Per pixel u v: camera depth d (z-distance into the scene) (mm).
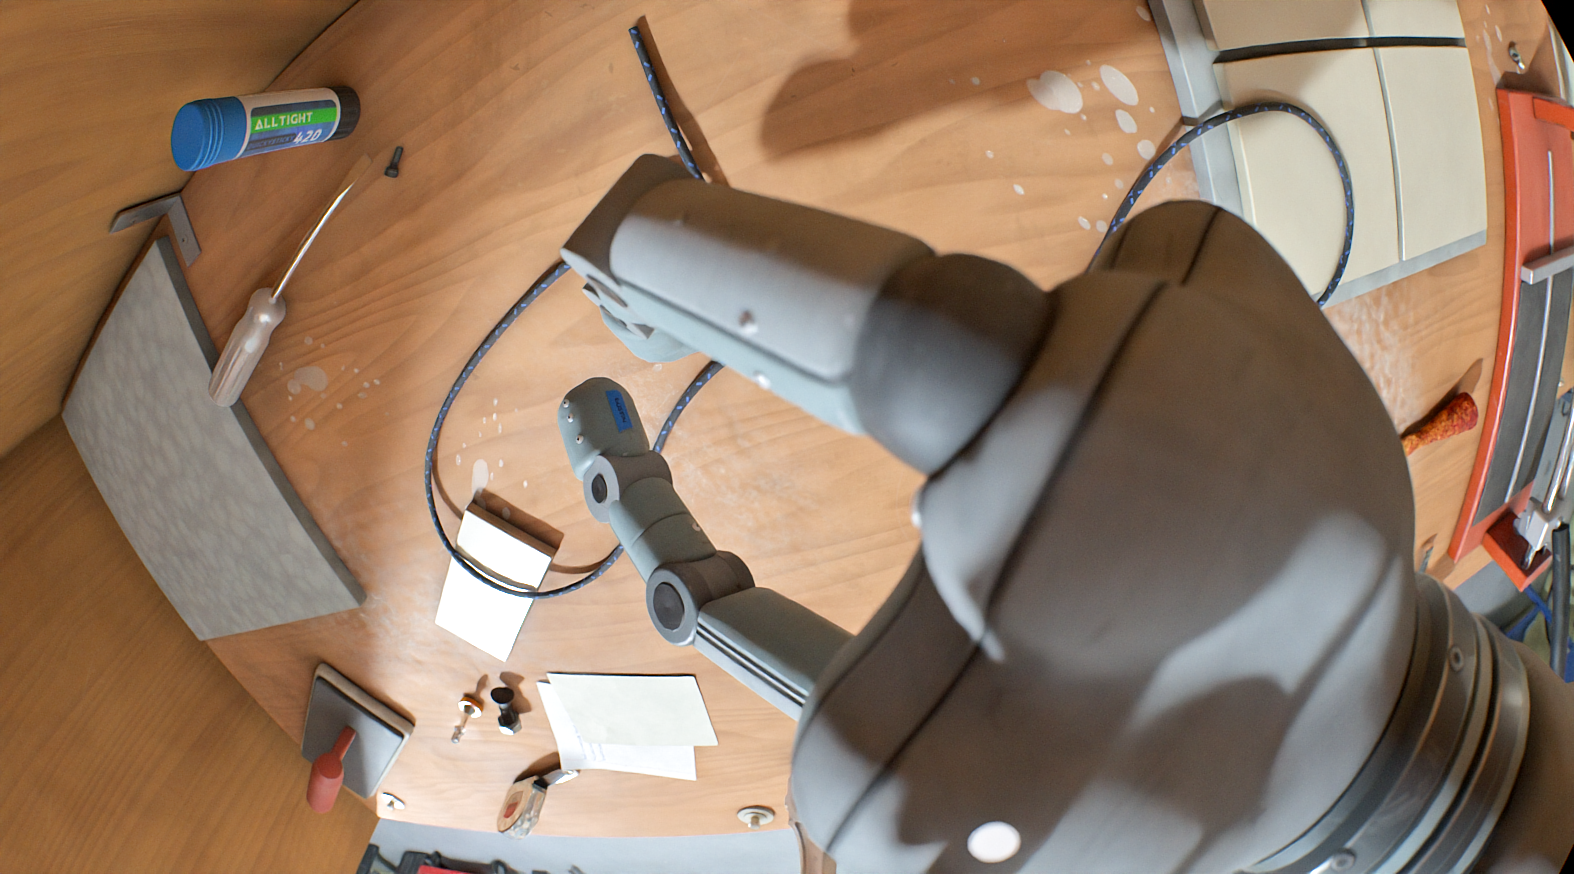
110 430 292
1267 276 55
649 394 264
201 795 377
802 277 61
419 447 287
